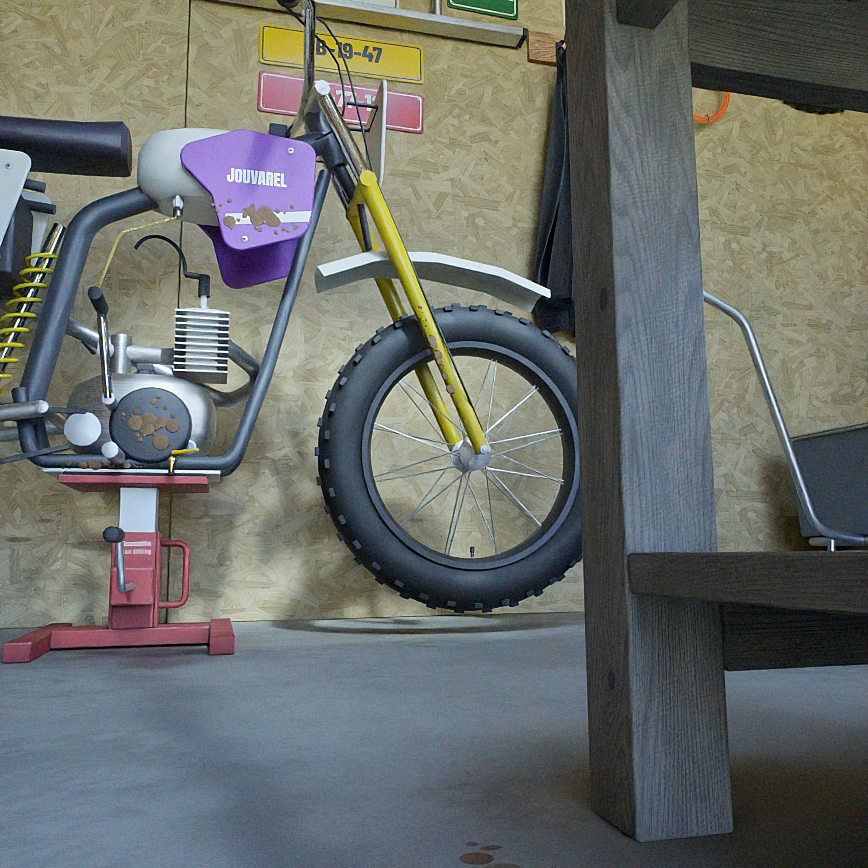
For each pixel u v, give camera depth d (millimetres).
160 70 2112
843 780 583
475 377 2215
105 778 605
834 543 1940
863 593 307
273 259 1747
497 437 2207
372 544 1568
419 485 2133
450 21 2257
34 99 2021
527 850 452
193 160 1504
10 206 1434
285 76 2189
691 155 534
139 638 1440
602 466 516
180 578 1953
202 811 526
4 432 1552
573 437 1718
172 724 794
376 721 800
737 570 381
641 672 475
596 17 543
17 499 1887
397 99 2263
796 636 502
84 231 1531
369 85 2254
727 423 2395
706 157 2507
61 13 2067
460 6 2354
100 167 1571
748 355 2446
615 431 500
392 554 1573
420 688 990
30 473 1901
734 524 2354
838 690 952
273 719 814
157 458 1440
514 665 1182
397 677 1079
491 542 2162
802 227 2562
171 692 977
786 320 2498
